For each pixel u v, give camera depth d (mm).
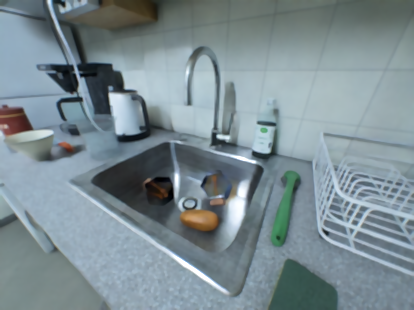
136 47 774
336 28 415
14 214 1392
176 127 846
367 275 248
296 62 484
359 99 446
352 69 430
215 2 532
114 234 308
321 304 192
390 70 397
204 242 471
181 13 602
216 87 570
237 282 235
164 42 686
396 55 383
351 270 255
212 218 482
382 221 342
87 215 348
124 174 582
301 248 286
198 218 481
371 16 379
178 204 605
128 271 250
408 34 363
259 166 555
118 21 672
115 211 354
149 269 253
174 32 645
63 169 514
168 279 241
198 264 257
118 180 565
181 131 838
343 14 400
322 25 426
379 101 427
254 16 493
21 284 978
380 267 259
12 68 782
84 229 317
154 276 244
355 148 493
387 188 443
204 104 705
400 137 434
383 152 463
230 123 604
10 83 787
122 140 720
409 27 358
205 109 712
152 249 282
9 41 755
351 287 234
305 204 385
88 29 897
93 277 242
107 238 300
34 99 872
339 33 416
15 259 1108
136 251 278
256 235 305
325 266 260
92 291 950
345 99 460
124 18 635
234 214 567
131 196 627
